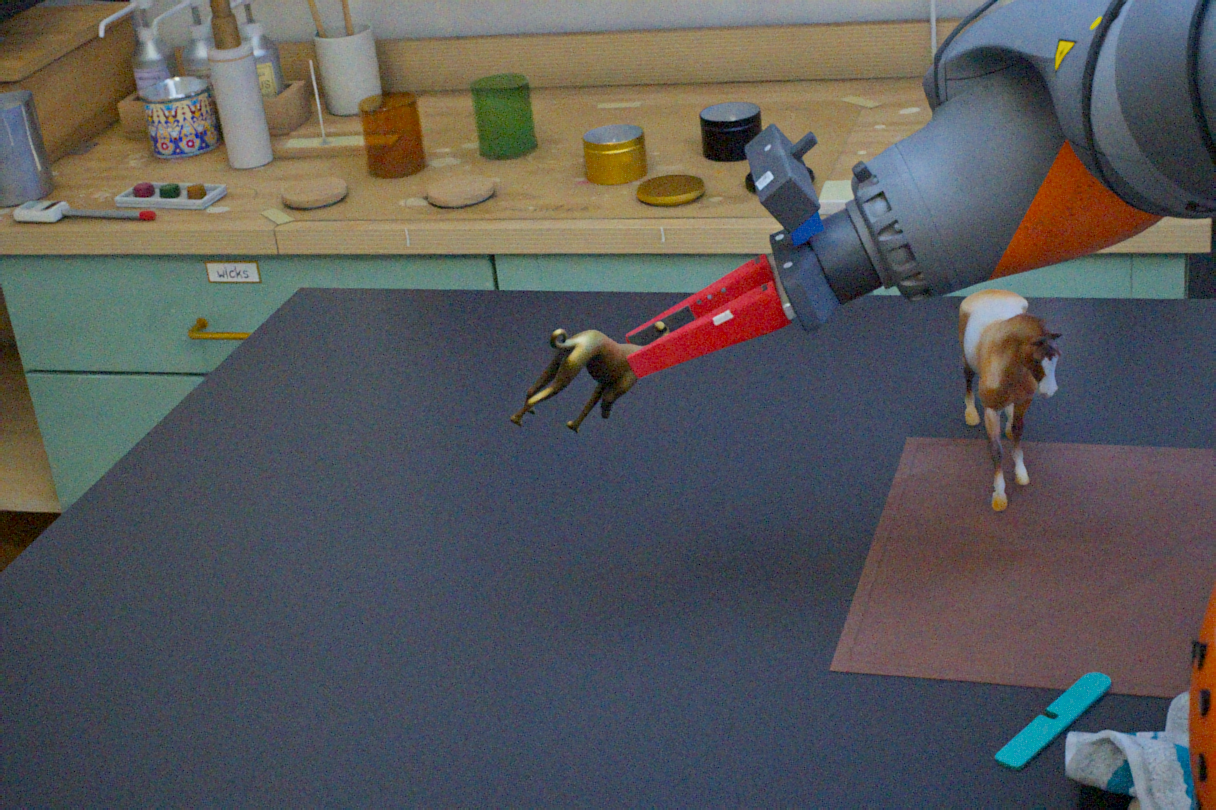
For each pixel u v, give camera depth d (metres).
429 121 2.430
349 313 1.884
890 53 2.361
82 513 1.561
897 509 1.415
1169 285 1.893
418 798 1.168
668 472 1.510
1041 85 1.153
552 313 1.826
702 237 1.995
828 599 1.317
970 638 1.253
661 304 1.815
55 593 1.447
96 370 2.315
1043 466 1.448
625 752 1.186
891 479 1.459
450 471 1.554
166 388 2.298
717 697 1.227
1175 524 1.352
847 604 1.308
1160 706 1.166
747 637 1.286
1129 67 0.975
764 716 1.203
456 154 2.296
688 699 1.229
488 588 1.382
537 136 2.323
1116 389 1.551
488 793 1.164
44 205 2.250
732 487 1.476
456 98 2.513
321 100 2.577
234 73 2.285
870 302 1.764
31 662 1.361
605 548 1.414
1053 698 1.186
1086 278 1.914
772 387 1.626
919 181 1.180
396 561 1.432
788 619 1.300
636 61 2.457
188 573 1.452
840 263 1.210
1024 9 1.124
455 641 1.323
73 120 2.495
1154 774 1.010
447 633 1.333
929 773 1.133
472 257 2.101
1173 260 1.881
